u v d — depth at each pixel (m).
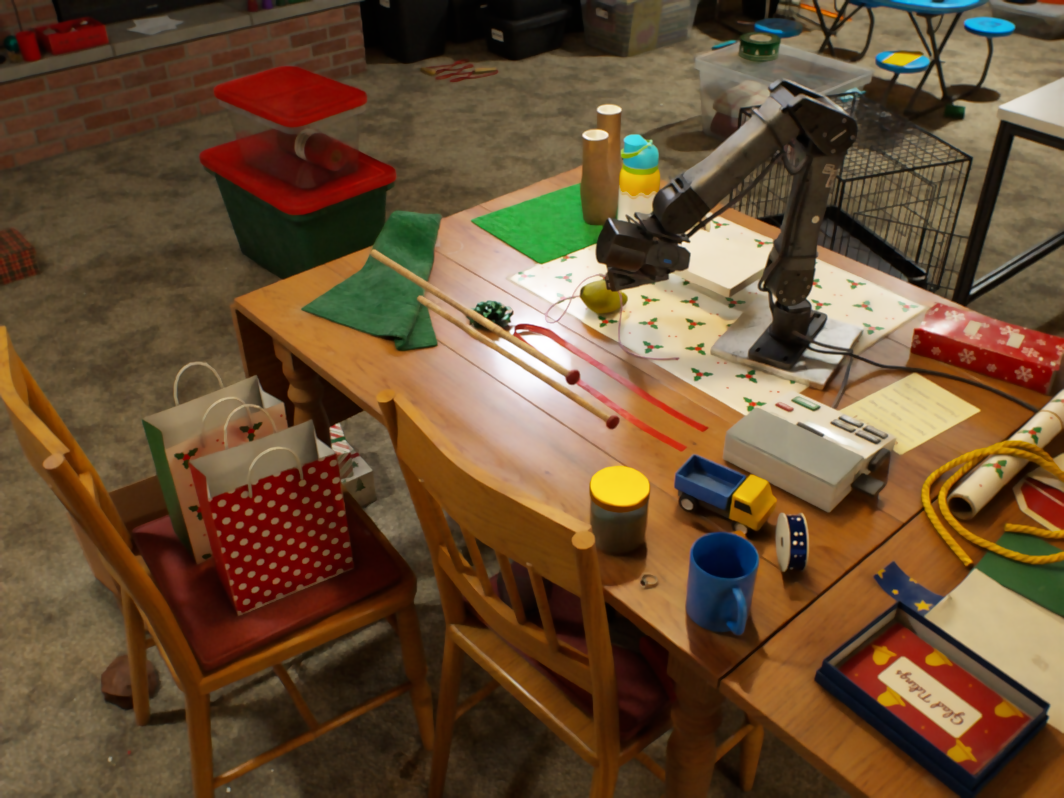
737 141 1.500
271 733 2.016
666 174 4.133
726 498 1.356
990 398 1.626
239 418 1.640
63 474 1.245
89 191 4.028
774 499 1.374
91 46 4.213
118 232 3.744
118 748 1.990
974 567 1.322
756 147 1.490
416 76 5.085
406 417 1.322
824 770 1.106
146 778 1.937
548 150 4.334
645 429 1.564
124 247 3.649
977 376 1.675
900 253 3.447
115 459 2.698
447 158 4.270
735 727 2.022
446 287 1.914
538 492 1.450
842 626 1.250
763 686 1.179
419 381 1.670
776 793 1.905
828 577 1.315
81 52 4.172
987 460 1.455
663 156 4.280
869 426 1.516
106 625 2.240
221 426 1.626
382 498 2.569
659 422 1.579
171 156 4.301
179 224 3.794
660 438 1.546
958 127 4.525
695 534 1.380
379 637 2.209
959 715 1.133
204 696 1.582
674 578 1.315
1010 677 1.142
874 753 1.108
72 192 4.019
